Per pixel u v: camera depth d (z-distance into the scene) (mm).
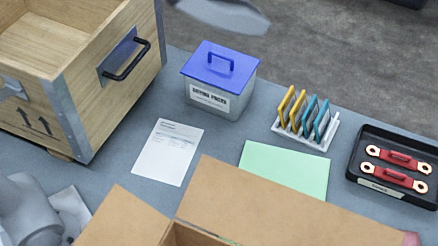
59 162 844
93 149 798
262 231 621
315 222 618
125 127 899
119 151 863
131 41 783
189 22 2284
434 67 2143
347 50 2197
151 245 605
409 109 1978
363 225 610
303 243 610
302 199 630
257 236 619
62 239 661
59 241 652
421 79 2092
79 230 744
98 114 770
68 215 756
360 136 900
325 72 2100
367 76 2093
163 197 806
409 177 847
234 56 893
